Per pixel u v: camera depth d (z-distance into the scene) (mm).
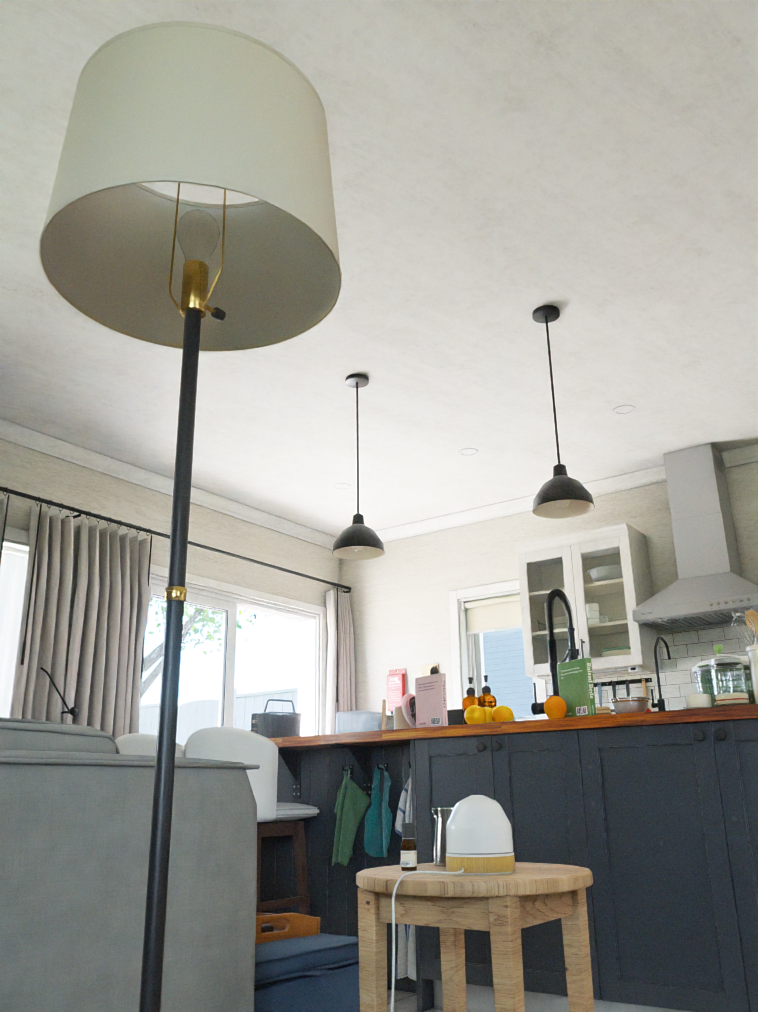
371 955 1530
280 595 6430
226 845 1472
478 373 4342
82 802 1268
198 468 5523
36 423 4827
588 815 2709
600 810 2691
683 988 2429
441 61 2493
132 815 1333
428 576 6544
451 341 4031
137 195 1303
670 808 2579
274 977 1666
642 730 2678
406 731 3158
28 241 3261
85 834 1261
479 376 4373
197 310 1096
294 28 2378
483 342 4045
